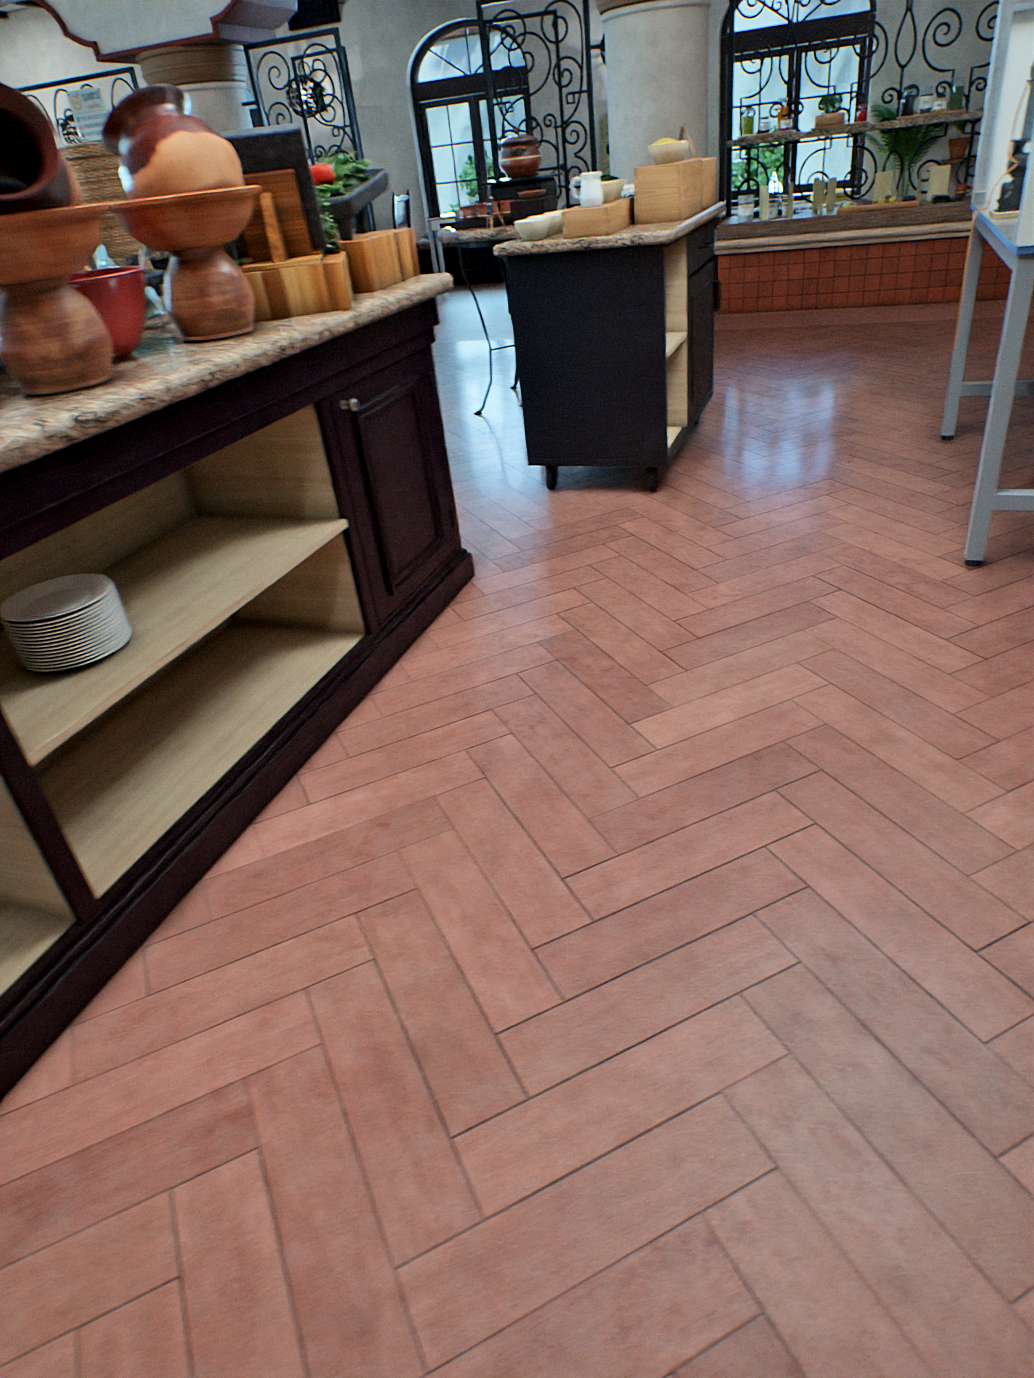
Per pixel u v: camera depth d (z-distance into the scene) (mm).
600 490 3492
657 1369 976
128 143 1594
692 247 3365
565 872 1663
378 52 9301
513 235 4049
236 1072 1362
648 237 2870
